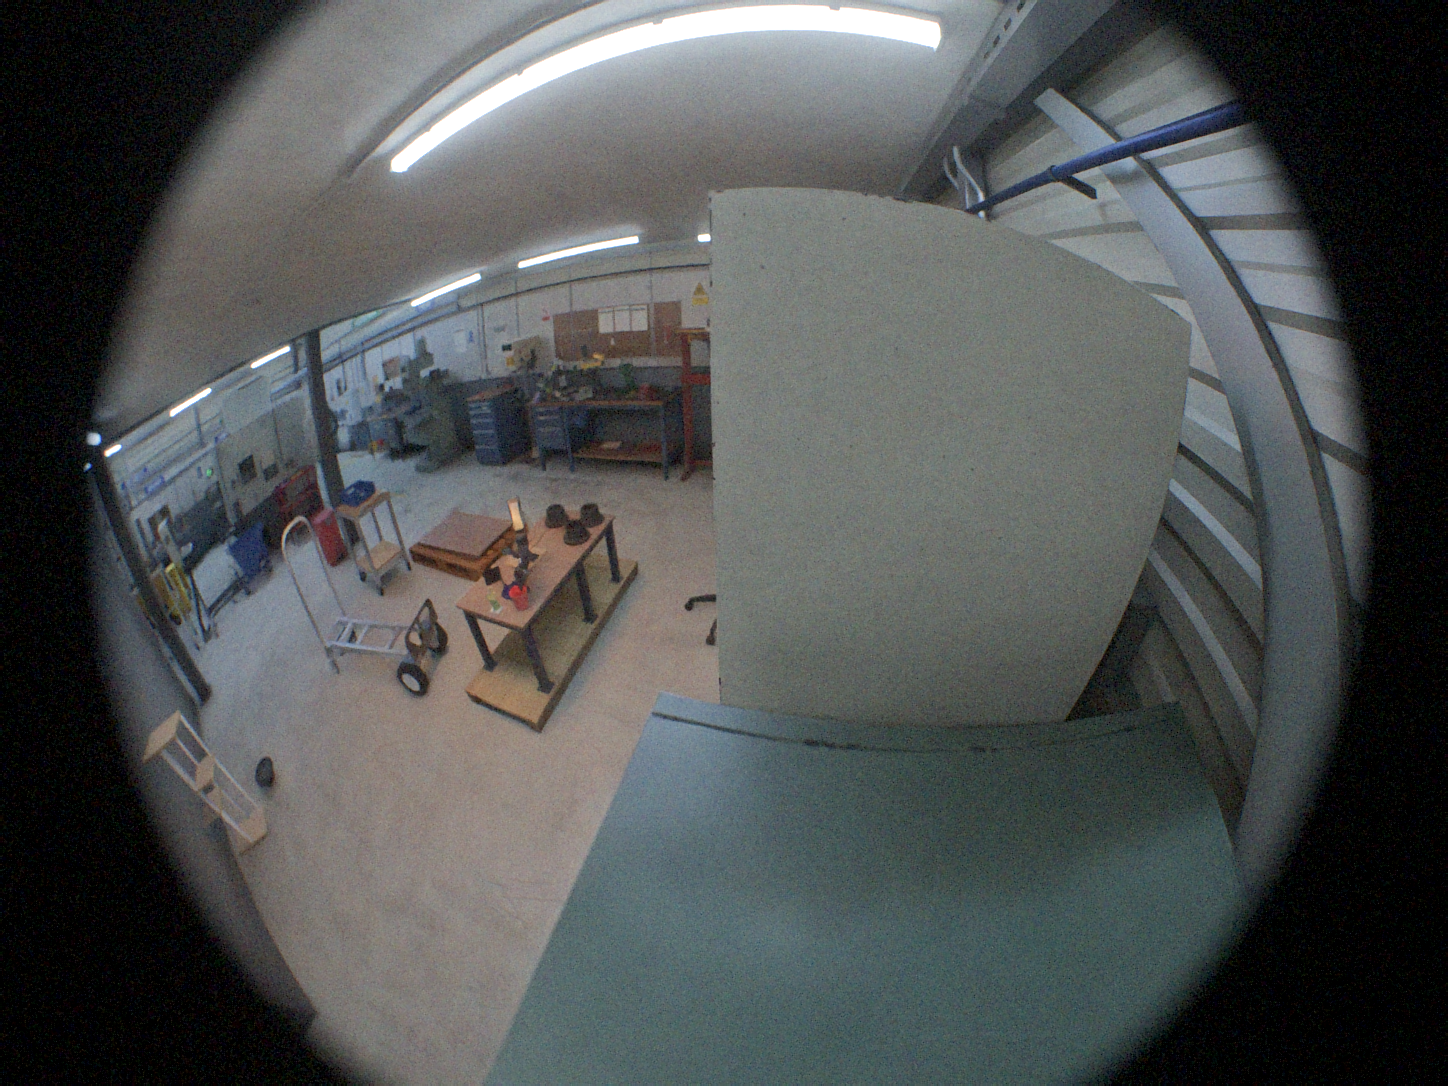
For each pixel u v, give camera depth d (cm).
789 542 36.5
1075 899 9.3
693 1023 8.7
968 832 16.1
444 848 129.1
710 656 265.5
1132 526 26.3
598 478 508.7
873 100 78.5
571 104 78.2
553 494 473.0
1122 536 27.1
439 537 350.0
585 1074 5.0
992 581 33.2
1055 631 33.5
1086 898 8.9
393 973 51.2
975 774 19.3
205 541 302.3
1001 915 10.9
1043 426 26.3
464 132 70.6
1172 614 30.1
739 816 19.1
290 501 368.8
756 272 27.5
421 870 112.0
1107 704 42.5
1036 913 9.9
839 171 161.1
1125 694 38.9
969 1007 6.7
